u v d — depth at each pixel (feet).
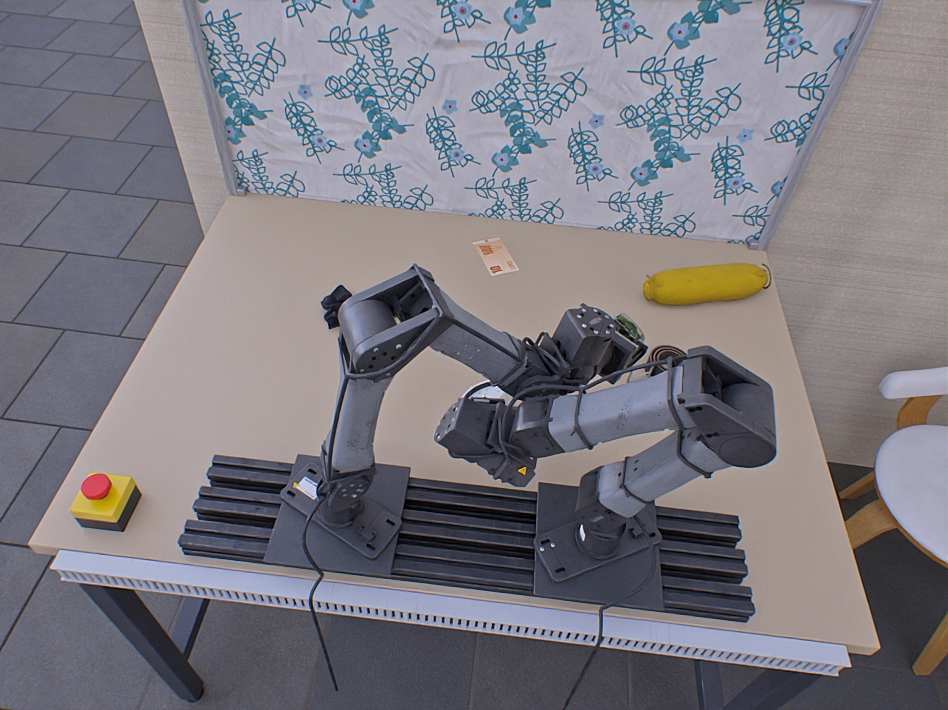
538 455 2.906
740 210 5.126
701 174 4.938
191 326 4.472
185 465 3.780
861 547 6.765
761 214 5.133
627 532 3.441
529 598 3.379
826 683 5.890
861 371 6.370
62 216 9.527
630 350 3.329
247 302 4.645
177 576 3.373
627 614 3.351
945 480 5.461
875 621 6.275
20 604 5.989
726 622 3.350
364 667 5.783
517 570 3.357
